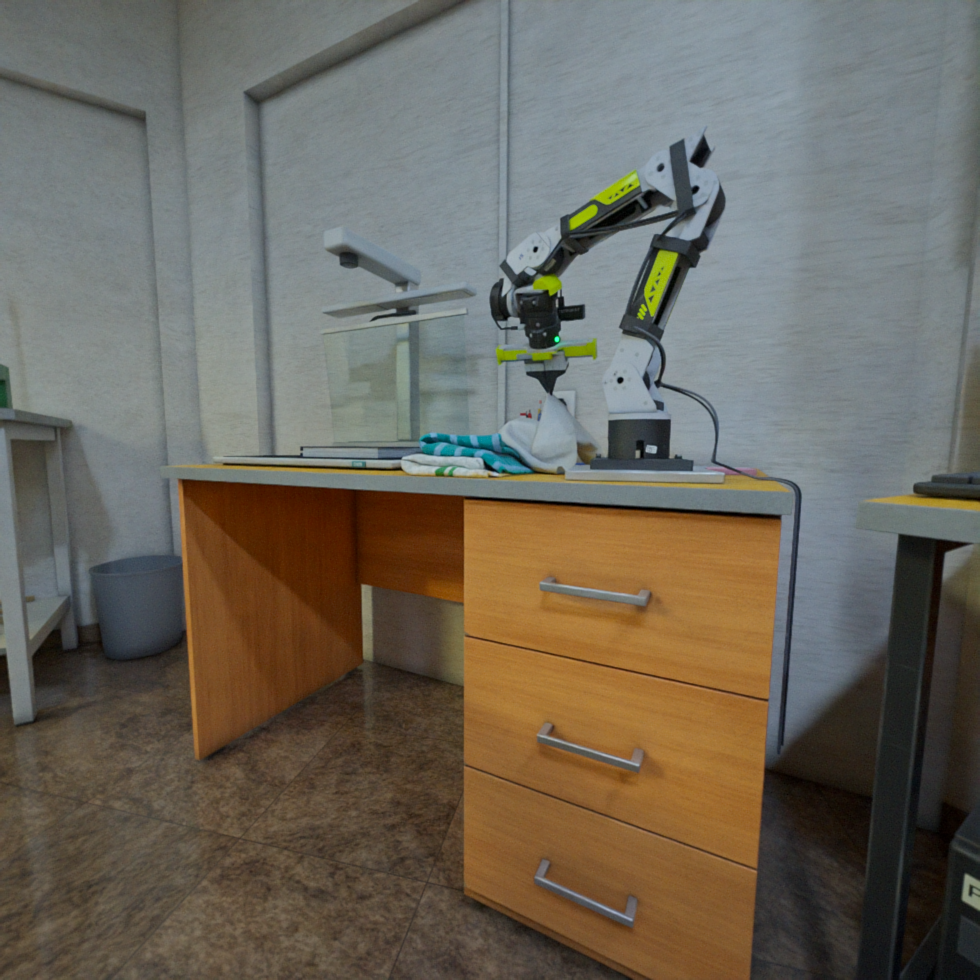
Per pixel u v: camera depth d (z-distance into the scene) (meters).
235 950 0.735
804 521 1.075
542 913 0.724
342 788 1.083
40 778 1.111
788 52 1.013
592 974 0.704
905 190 0.947
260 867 0.879
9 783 1.094
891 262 0.966
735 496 0.540
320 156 1.623
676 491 0.568
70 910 0.797
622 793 0.648
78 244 1.761
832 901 0.819
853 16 0.959
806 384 1.050
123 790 1.073
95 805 1.028
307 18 1.521
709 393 1.140
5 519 1.260
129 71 1.748
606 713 0.649
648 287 0.676
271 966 0.712
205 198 1.824
